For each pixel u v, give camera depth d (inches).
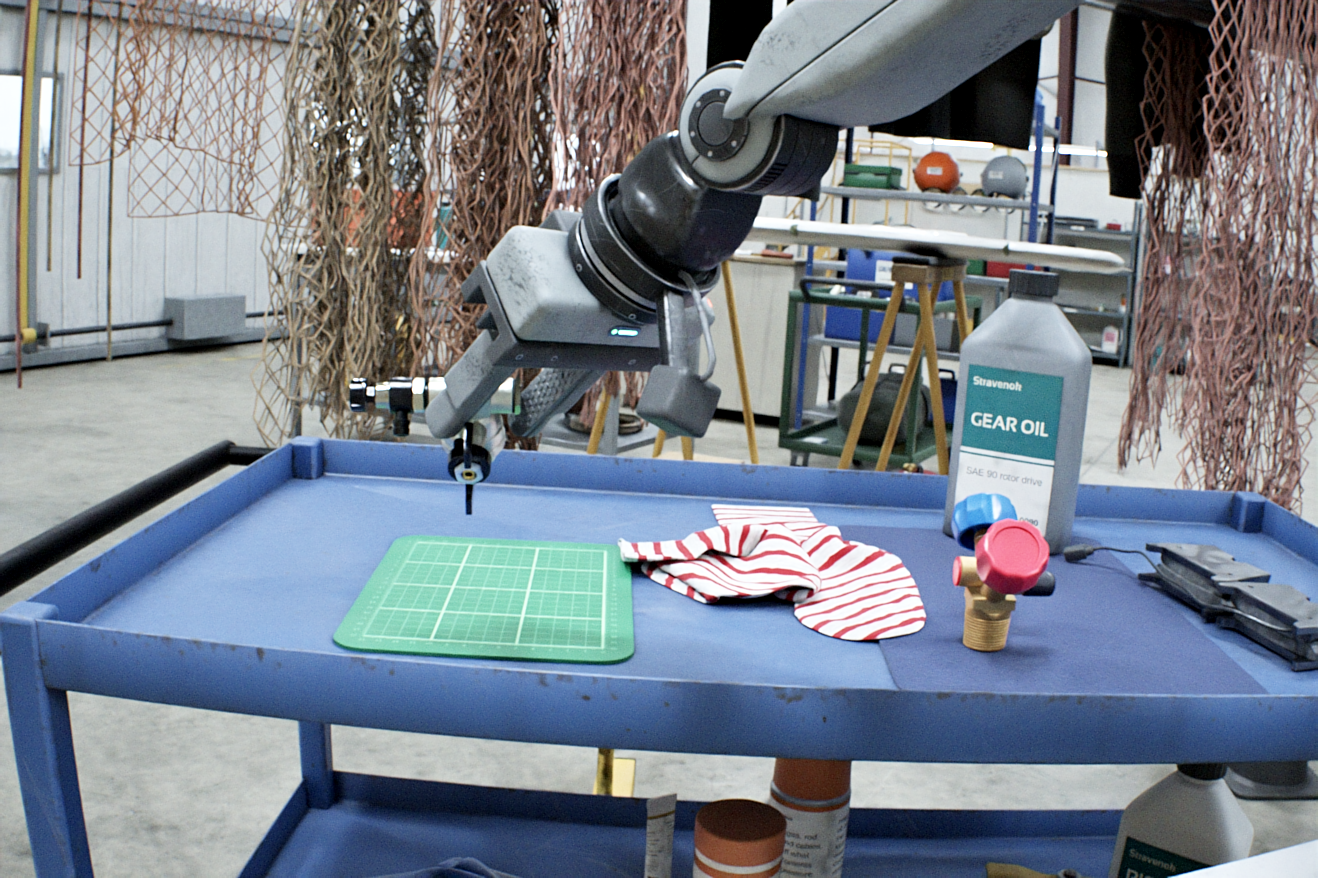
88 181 286.79
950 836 44.60
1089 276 445.60
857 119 18.60
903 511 41.78
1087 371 35.88
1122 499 41.87
